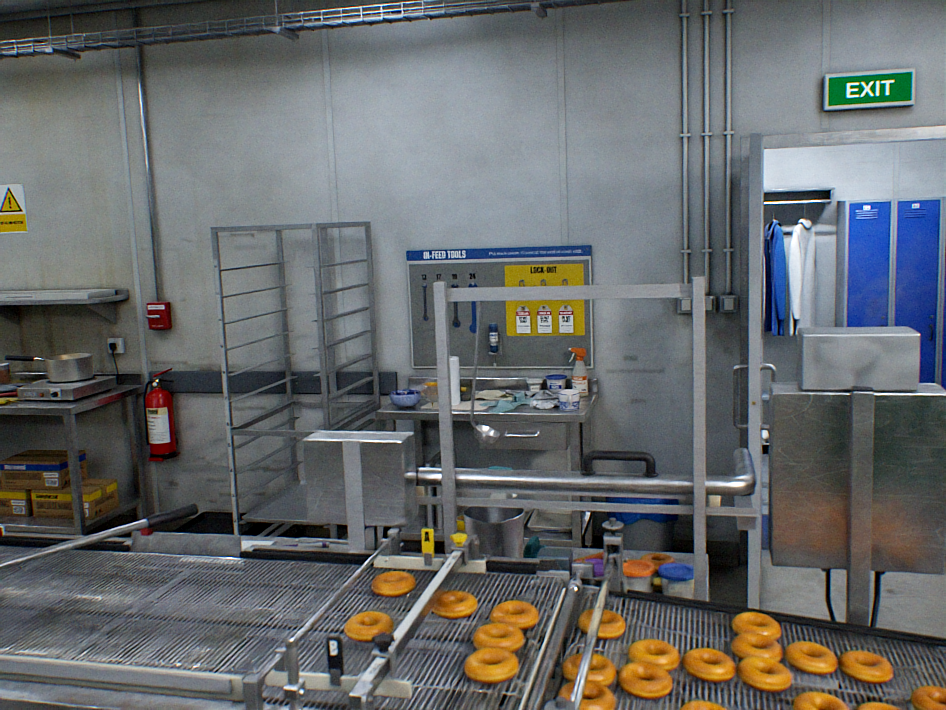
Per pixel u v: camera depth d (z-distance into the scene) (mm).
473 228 4735
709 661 1639
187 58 4969
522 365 4762
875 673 1611
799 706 1485
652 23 4389
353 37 4739
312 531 5194
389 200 4819
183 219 5112
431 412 4349
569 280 4641
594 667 1590
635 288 1973
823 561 1956
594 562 2195
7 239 5396
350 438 2096
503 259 4705
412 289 4842
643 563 2176
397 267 4861
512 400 4461
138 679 1502
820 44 4231
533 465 4842
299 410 5113
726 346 4523
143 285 5229
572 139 4554
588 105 4513
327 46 4776
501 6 4187
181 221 5116
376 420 4897
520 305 4719
